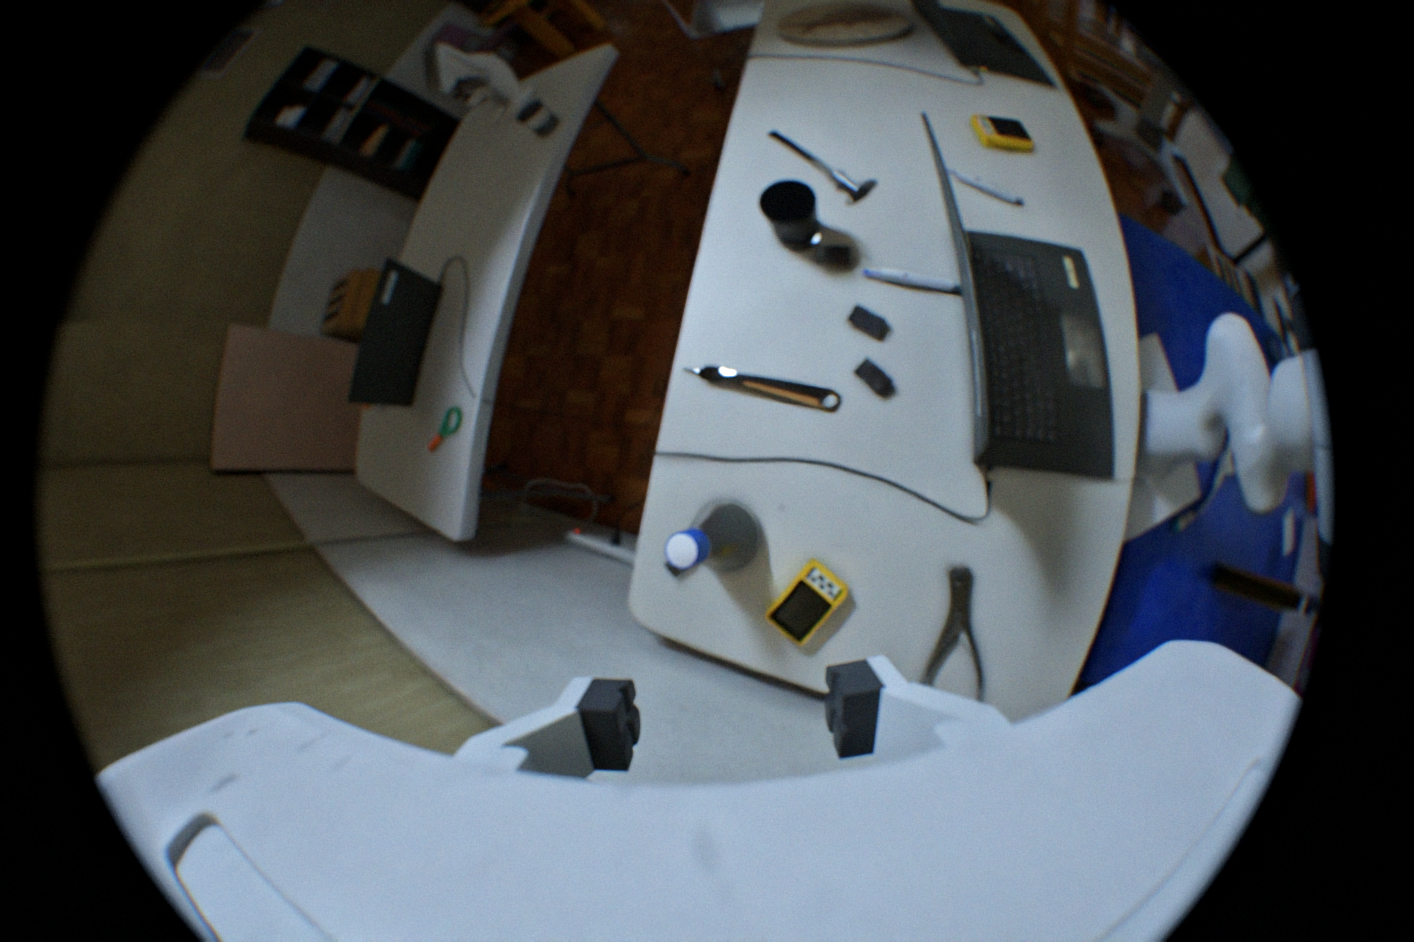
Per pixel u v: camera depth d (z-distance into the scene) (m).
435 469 0.903
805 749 0.449
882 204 0.469
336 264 1.780
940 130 0.400
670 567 0.623
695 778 0.380
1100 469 0.348
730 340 0.584
